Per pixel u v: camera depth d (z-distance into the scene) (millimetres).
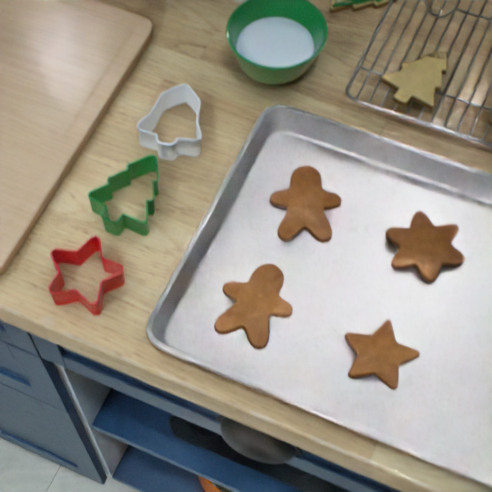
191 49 843
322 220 747
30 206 761
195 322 722
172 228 762
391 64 824
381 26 844
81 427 1200
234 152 791
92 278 745
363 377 695
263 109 810
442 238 735
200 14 861
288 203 756
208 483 1380
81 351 747
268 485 1158
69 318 730
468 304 717
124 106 819
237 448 800
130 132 806
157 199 775
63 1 859
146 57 842
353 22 847
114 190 778
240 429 786
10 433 1497
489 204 755
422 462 666
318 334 713
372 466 671
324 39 774
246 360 706
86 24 844
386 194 764
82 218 770
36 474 1632
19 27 846
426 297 722
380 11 852
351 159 781
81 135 790
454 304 718
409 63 793
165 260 749
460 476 660
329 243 747
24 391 1105
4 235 752
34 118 800
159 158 792
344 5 849
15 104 808
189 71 832
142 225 742
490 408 680
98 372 866
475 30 836
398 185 768
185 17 860
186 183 780
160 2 870
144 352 714
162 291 737
